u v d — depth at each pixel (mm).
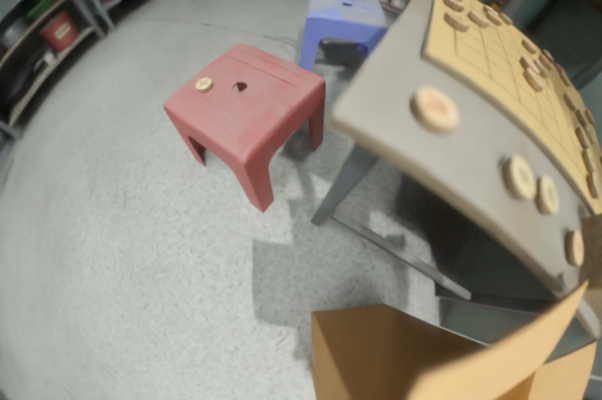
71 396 348
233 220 533
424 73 126
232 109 330
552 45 248
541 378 73
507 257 343
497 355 57
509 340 55
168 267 500
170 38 775
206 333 456
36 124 687
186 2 904
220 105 333
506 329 250
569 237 83
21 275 463
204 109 332
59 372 372
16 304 423
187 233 524
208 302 478
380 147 115
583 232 87
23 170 603
